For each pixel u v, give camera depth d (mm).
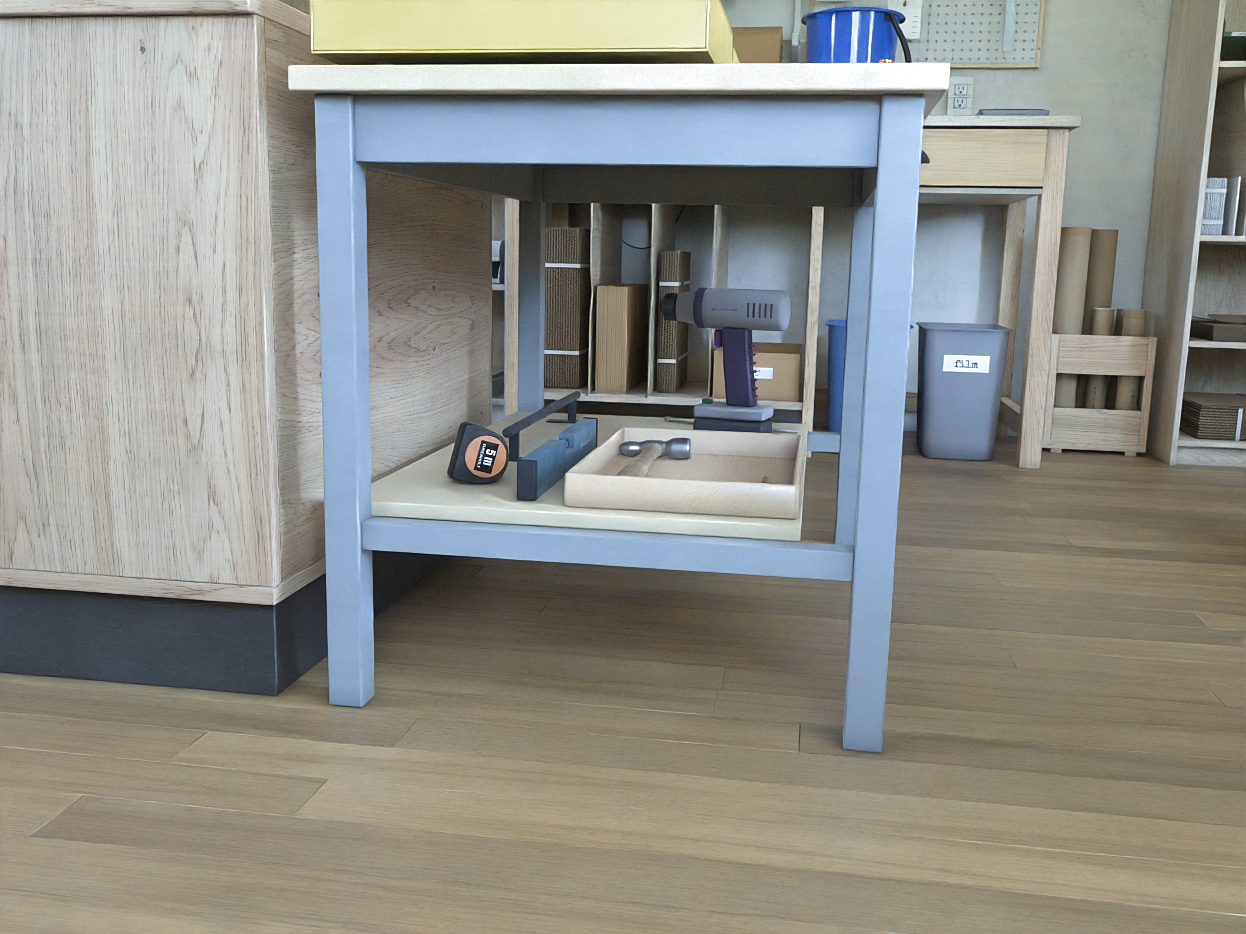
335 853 1038
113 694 1394
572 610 1765
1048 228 2981
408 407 1771
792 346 3573
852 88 1142
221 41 1249
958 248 3624
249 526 1343
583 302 3374
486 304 2160
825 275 3704
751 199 2062
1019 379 3662
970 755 1275
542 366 2188
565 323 3337
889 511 1227
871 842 1079
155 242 1301
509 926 931
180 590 1371
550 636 1642
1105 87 3477
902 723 1360
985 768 1244
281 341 1339
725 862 1037
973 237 3612
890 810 1143
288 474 1374
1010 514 2518
